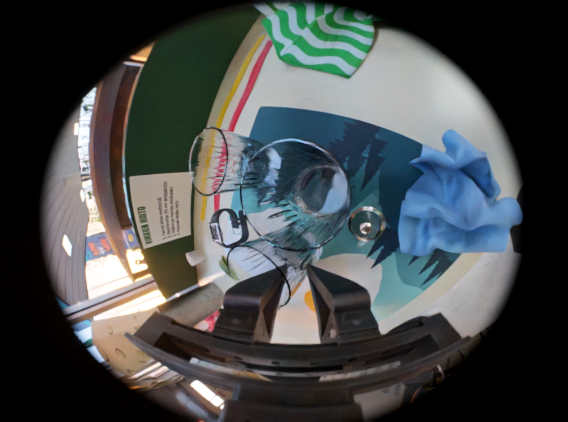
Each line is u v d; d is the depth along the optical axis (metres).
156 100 0.143
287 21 0.074
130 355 0.114
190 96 0.185
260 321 0.059
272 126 0.174
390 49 0.059
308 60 0.109
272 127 0.175
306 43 0.087
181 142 0.239
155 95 0.135
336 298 0.059
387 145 0.112
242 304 0.060
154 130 0.178
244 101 0.190
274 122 0.171
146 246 0.282
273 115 0.168
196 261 0.377
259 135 0.189
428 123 0.082
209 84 0.192
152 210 0.262
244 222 0.245
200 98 0.203
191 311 0.309
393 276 0.136
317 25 0.059
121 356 0.094
